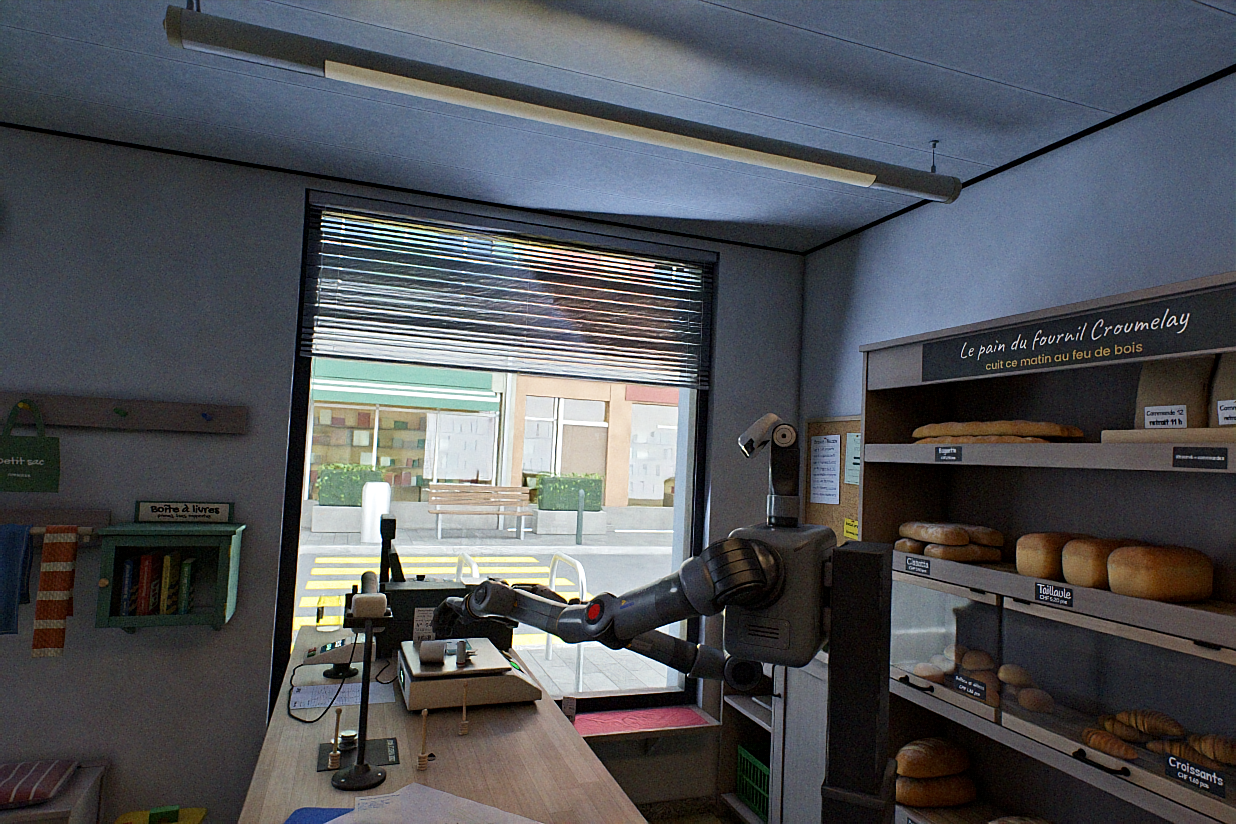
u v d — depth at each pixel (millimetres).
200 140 2534
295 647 2244
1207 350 1484
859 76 1919
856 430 3072
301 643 2292
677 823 3155
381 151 2548
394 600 2182
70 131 2516
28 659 2464
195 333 2660
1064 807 2088
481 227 3039
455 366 2984
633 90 2044
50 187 2530
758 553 1335
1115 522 1997
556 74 1978
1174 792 1491
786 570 1352
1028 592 1830
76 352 2538
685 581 1307
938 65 1852
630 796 3152
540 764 1479
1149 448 1575
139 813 2467
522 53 1883
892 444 2323
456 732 1626
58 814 2152
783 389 3477
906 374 2288
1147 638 1557
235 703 2662
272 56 1630
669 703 3291
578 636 1480
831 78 1934
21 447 2402
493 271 3052
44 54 2014
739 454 3386
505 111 1820
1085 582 1785
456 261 3015
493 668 1782
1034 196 2339
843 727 1342
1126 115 2070
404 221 2939
